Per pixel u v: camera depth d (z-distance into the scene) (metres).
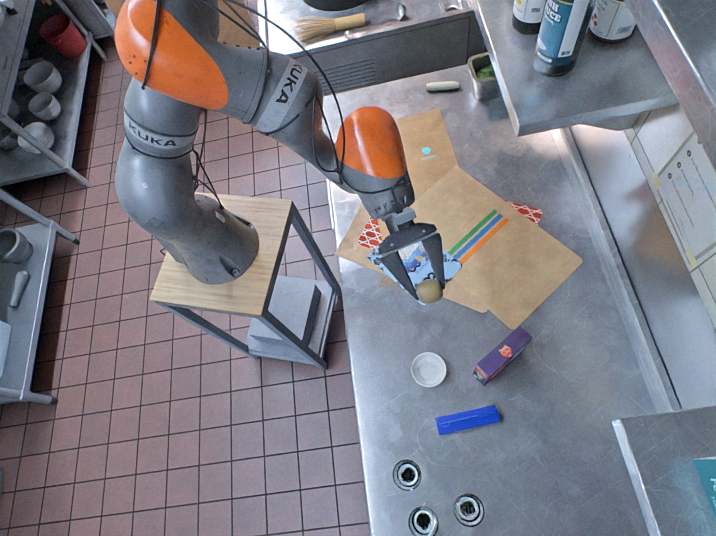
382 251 0.865
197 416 2.088
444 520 0.980
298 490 1.895
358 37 1.724
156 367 2.216
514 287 1.147
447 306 1.161
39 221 2.331
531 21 0.805
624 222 1.030
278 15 1.877
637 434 0.562
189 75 0.686
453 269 1.189
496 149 1.315
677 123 0.790
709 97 0.321
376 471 1.040
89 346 2.324
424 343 1.134
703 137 0.334
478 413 1.028
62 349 2.343
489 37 0.850
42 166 2.595
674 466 0.543
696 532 0.516
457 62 1.888
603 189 1.102
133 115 0.831
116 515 1.979
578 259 1.148
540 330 1.099
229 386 2.118
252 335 1.924
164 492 1.983
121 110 2.955
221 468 1.981
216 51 0.694
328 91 1.943
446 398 1.075
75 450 2.124
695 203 0.777
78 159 2.849
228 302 1.325
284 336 1.508
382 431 1.071
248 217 1.428
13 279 2.292
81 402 2.212
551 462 0.988
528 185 1.253
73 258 2.557
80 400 2.217
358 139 0.814
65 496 2.049
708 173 0.733
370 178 0.831
